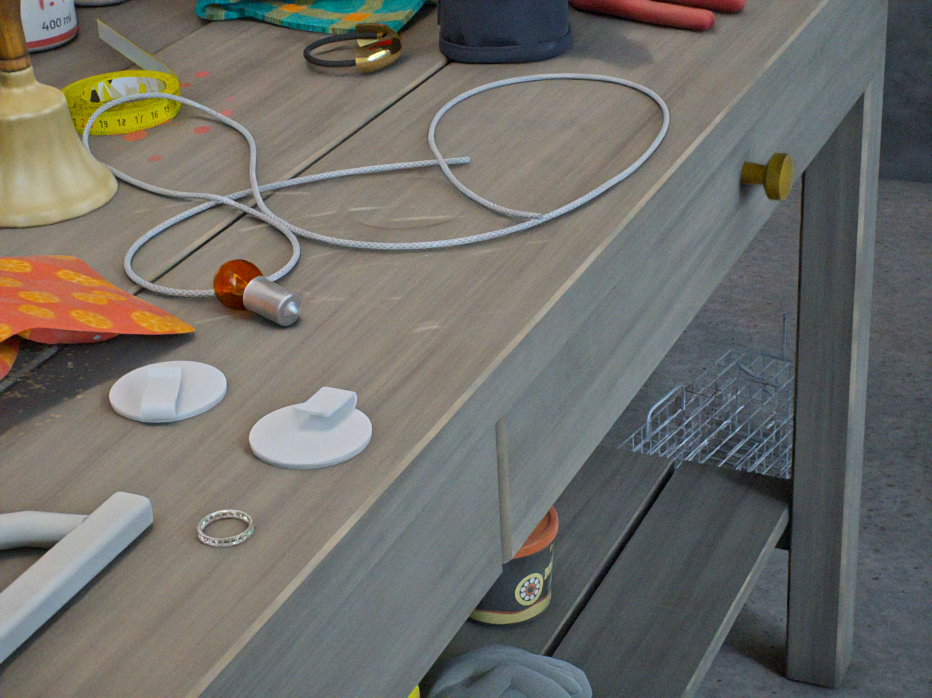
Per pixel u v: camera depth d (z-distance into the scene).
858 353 1.636
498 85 1.076
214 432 0.732
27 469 0.713
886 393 2.314
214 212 0.929
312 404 0.727
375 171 0.969
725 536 1.688
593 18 1.184
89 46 1.186
